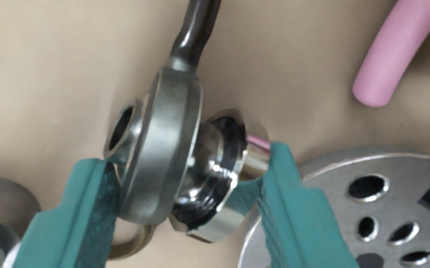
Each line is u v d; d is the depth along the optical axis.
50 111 0.144
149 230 0.164
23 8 0.128
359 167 0.149
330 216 0.101
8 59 0.135
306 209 0.103
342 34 0.140
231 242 0.179
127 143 0.114
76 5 0.129
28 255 0.098
